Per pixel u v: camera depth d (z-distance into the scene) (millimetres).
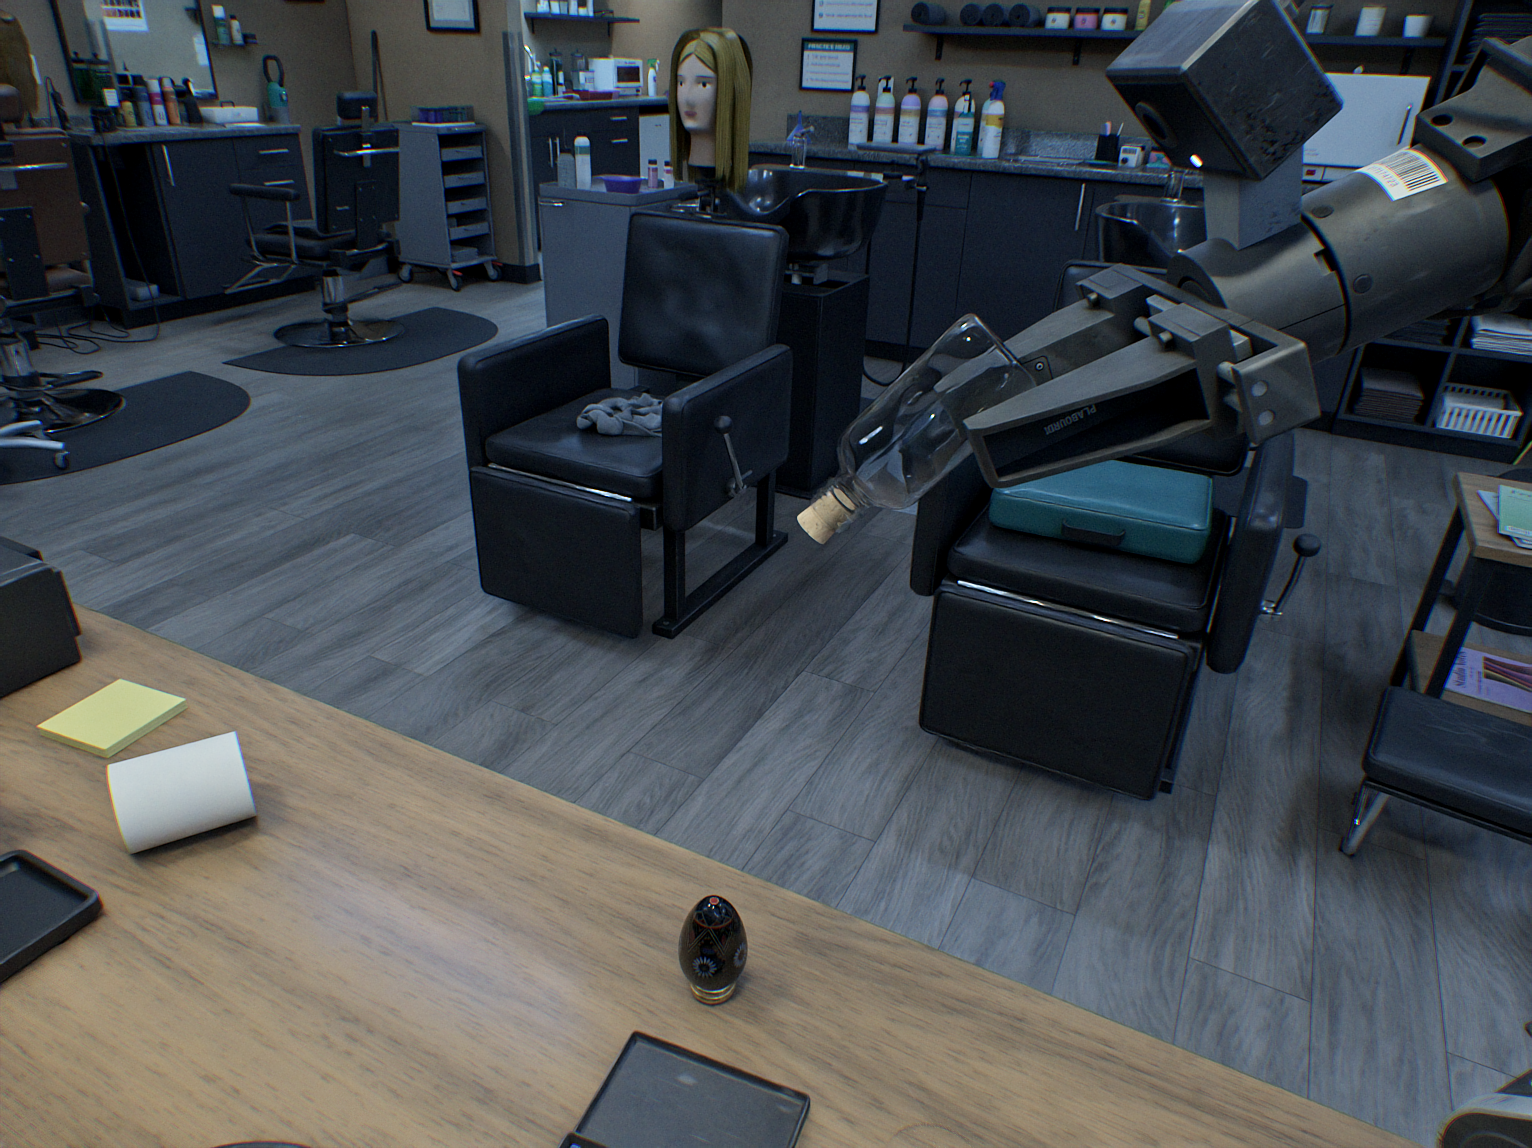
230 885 685
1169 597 1782
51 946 629
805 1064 578
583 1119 536
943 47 4382
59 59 4524
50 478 3183
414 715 2135
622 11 7898
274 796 766
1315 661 2445
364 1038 584
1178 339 330
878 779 1996
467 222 5871
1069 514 1886
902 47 4459
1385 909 1730
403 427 3699
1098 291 395
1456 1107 1403
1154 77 323
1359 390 3934
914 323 4513
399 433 3642
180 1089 552
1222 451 2163
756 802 1923
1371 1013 1538
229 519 2959
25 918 644
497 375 2405
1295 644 2514
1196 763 2074
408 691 2212
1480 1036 1508
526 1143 531
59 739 815
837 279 3184
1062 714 1889
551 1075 567
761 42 4736
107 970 620
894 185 3053
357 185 4374
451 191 5858
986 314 4348
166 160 4625
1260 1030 1505
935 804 1935
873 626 2526
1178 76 306
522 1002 609
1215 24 304
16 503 3010
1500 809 1622
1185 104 317
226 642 2365
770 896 692
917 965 643
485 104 5571
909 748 2088
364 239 4522
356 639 2395
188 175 4764
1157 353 339
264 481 3216
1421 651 2197
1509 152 322
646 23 8201
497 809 761
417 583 2649
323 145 4170
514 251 5881
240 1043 578
